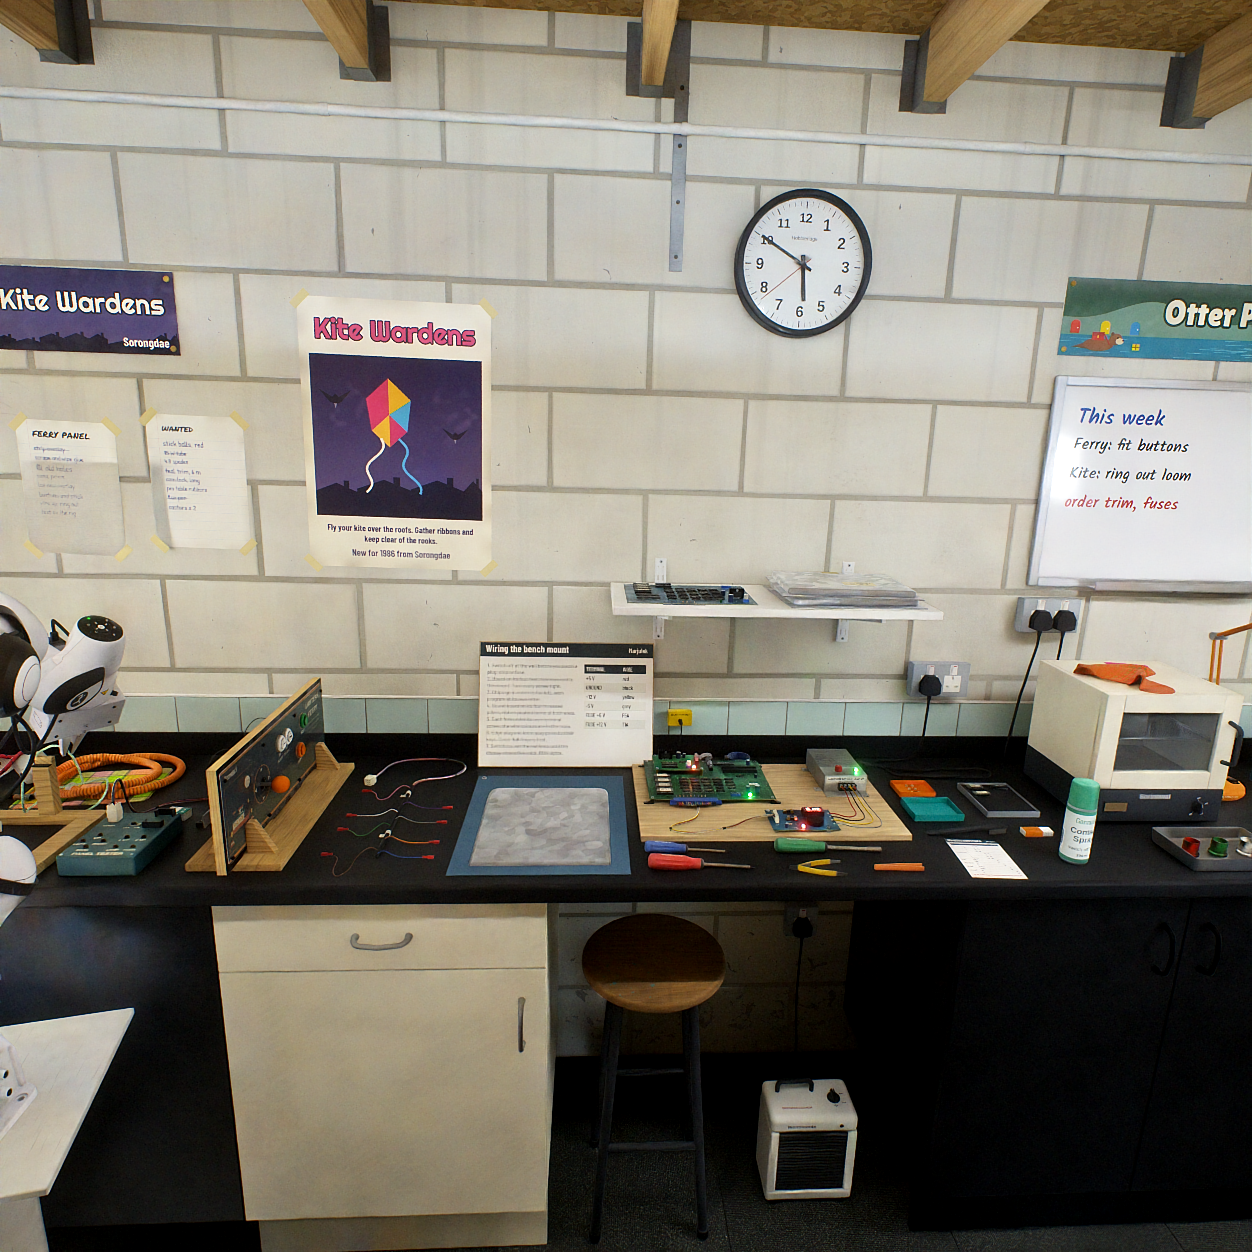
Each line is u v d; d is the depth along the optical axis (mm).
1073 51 1701
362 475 1820
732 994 2211
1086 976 1569
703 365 1809
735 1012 2225
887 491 1903
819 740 2030
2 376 1726
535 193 1705
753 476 1875
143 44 1598
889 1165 1923
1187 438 1904
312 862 1483
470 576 1890
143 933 1425
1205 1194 1788
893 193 1748
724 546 1911
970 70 1511
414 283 1733
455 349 1767
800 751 2034
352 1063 1516
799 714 2017
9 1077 1129
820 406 1846
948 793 1857
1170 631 2032
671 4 1311
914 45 1679
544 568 1897
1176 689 1695
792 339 1807
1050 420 1878
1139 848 1628
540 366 1789
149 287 1699
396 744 1965
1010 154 1743
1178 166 1770
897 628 1987
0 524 1800
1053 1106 1641
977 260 1791
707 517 1892
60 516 1802
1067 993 1576
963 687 1990
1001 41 1399
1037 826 1709
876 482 1896
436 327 1754
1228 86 1594
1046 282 1812
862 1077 2167
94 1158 1531
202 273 1703
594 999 2189
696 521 1893
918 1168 1717
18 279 1680
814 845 1561
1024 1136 1655
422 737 1964
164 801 1703
